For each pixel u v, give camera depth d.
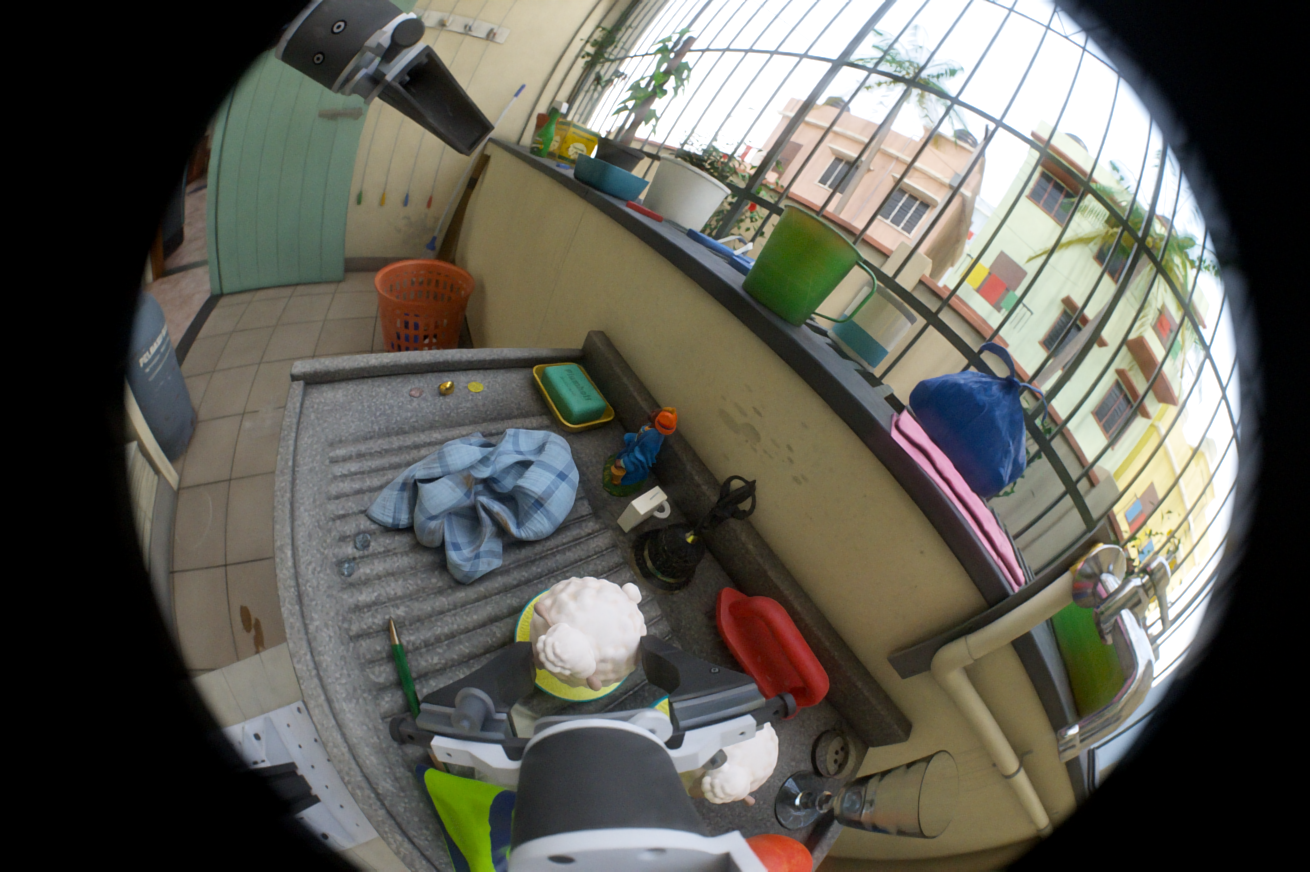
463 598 0.198
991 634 0.148
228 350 0.397
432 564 0.203
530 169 0.712
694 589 0.322
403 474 0.214
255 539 0.302
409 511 0.207
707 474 0.382
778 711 0.100
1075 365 0.281
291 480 0.143
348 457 0.205
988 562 0.177
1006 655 0.152
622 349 0.482
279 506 0.120
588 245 0.521
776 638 0.238
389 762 0.065
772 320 0.302
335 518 0.165
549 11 0.670
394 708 0.101
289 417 0.165
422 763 0.082
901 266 0.500
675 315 0.401
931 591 0.221
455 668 0.156
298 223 0.632
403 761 0.073
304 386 0.196
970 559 0.189
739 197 0.716
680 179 0.589
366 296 1.124
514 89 1.011
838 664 0.260
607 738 0.065
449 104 0.091
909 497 0.238
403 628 0.152
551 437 0.322
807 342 0.314
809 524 0.310
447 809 0.054
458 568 0.200
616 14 0.841
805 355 0.283
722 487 0.264
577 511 0.323
